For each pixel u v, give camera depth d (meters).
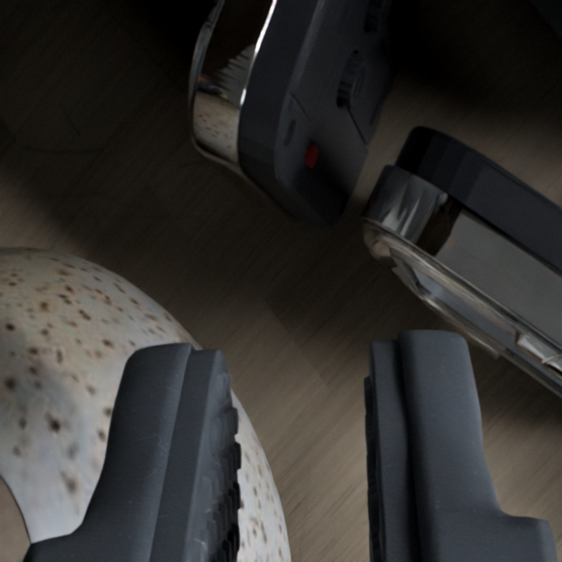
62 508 0.189
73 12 0.322
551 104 0.297
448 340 0.114
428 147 0.213
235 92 0.216
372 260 0.311
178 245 0.321
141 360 0.115
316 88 0.229
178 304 0.323
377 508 0.096
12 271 0.217
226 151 0.227
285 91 0.215
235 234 0.318
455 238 0.208
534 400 0.305
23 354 0.197
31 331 0.202
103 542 0.091
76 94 0.324
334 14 0.220
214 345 0.321
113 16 0.320
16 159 0.329
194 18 0.292
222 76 0.216
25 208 0.330
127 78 0.320
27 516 0.185
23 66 0.327
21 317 0.204
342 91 0.247
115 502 0.096
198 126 0.225
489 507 0.092
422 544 0.089
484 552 0.087
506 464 0.308
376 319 0.312
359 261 0.311
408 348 0.112
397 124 0.306
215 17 0.214
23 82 0.327
